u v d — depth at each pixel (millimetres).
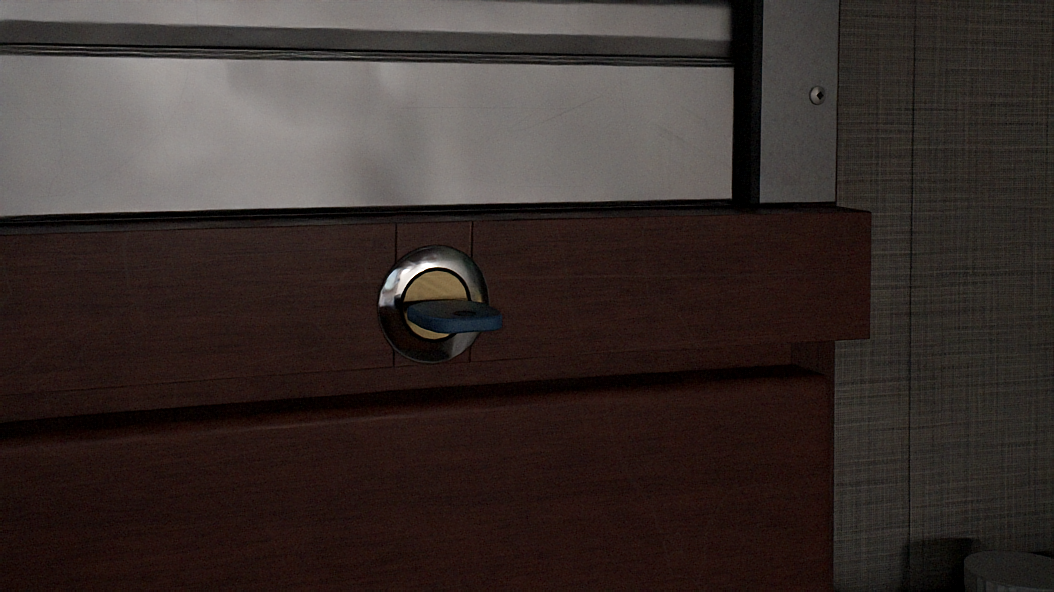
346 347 453
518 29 506
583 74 509
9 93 440
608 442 486
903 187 1063
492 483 471
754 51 525
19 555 419
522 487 475
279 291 445
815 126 535
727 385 504
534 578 477
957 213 1080
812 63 535
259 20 473
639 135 517
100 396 446
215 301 438
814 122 535
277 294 445
